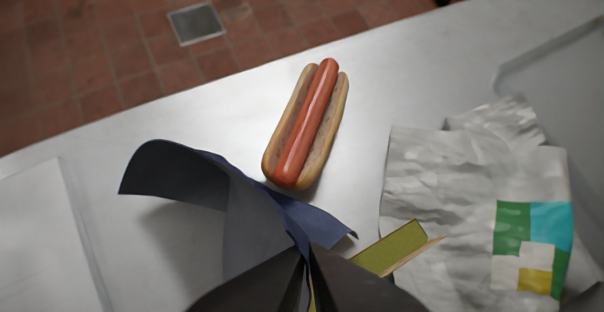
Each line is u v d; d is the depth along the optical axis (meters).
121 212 0.276
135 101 1.331
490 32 0.408
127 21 1.490
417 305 0.077
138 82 1.367
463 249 0.278
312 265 0.129
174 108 0.320
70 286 0.235
